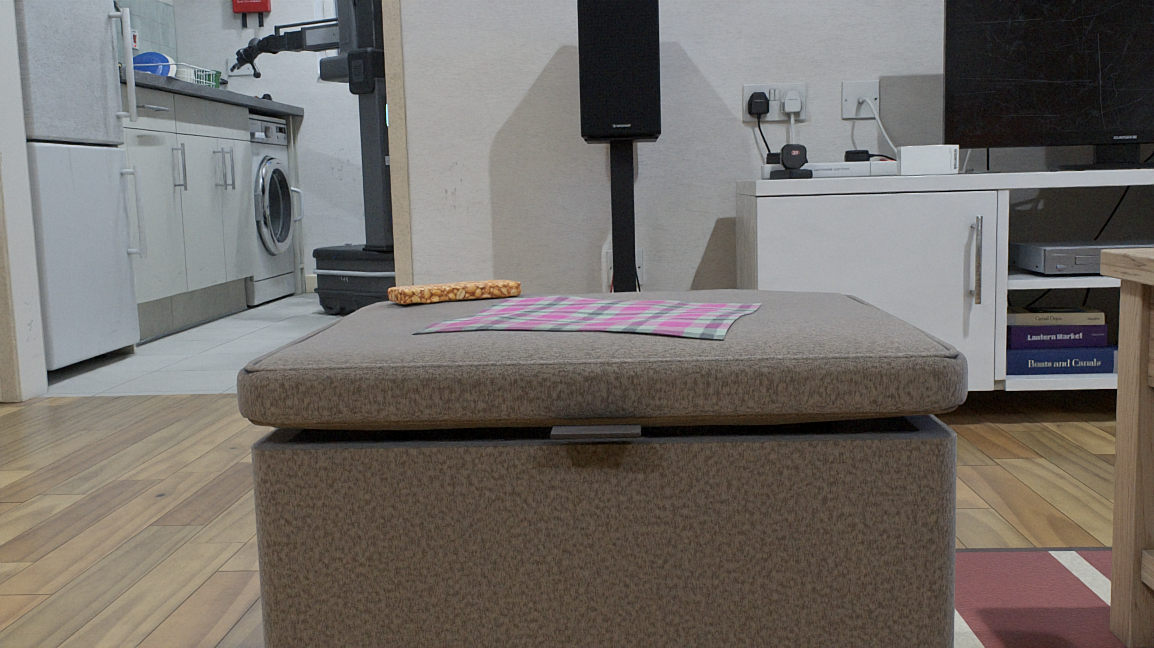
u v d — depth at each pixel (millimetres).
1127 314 1158
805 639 790
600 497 784
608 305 959
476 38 2662
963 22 2311
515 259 2724
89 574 1518
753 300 1011
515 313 917
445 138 2696
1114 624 1207
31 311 2878
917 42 2616
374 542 796
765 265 2200
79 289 3212
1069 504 1705
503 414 769
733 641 792
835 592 784
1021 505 1707
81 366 3395
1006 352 2257
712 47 2639
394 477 789
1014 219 2656
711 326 806
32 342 2880
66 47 3169
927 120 2637
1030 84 2320
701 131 2665
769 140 2660
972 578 1393
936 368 750
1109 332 2679
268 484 795
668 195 2687
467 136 2692
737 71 2643
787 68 2637
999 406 2430
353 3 4287
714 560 786
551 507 786
